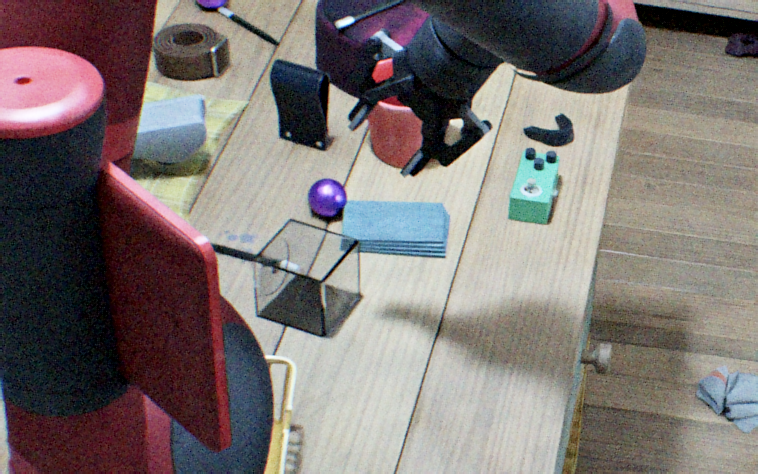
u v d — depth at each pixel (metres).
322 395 1.594
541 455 1.573
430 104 1.477
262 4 2.132
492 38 1.161
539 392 1.640
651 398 2.727
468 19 1.126
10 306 0.936
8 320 0.944
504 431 1.591
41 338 0.949
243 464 1.085
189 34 2.001
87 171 0.899
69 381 0.975
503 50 1.185
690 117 3.405
